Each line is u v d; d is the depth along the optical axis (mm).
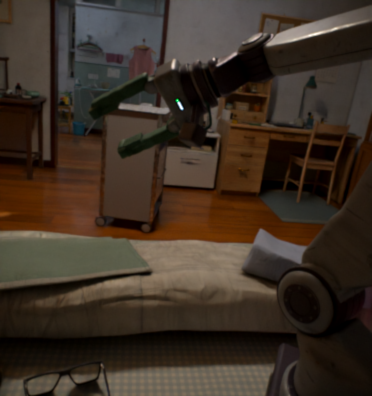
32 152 3924
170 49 3855
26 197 3123
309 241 2887
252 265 882
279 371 492
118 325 780
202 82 451
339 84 4180
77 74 6288
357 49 345
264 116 3984
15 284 734
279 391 459
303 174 3772
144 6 8496
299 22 3906
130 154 544
